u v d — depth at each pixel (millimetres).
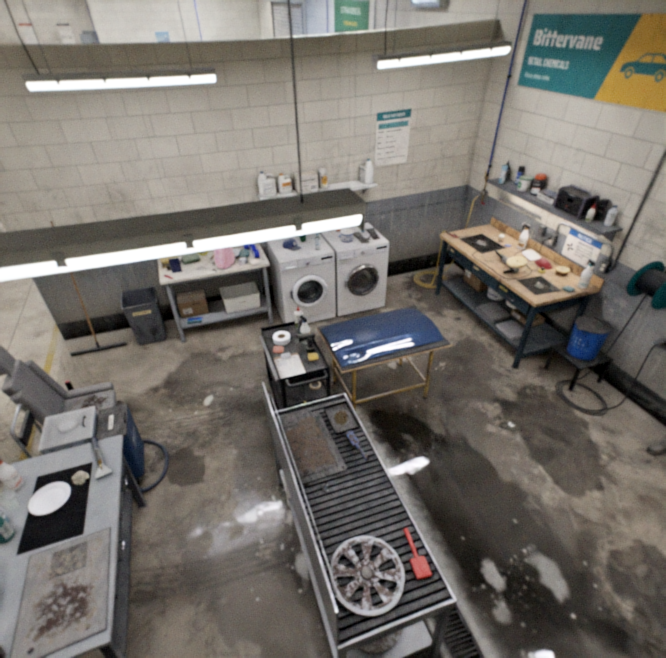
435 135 5695
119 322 5793
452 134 5763
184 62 4456
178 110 4660
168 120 4682
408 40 4982
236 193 5309
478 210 6155
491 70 5424
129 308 5221
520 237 5277
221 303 5923
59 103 4350
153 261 5468
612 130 4166
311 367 3886
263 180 5184
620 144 4122
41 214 4825
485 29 5185
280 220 1138
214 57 4507
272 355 4037
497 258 5190
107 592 2500
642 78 3851
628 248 4242
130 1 13831
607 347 4686
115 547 2700
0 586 2572
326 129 5221
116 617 2969
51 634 2361
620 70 4004
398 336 4226
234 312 5741
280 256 5279
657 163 3864
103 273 5369
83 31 17077
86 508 2908
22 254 1002
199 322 5583
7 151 4443
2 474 2949
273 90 4825
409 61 3706
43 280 5213
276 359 3983
